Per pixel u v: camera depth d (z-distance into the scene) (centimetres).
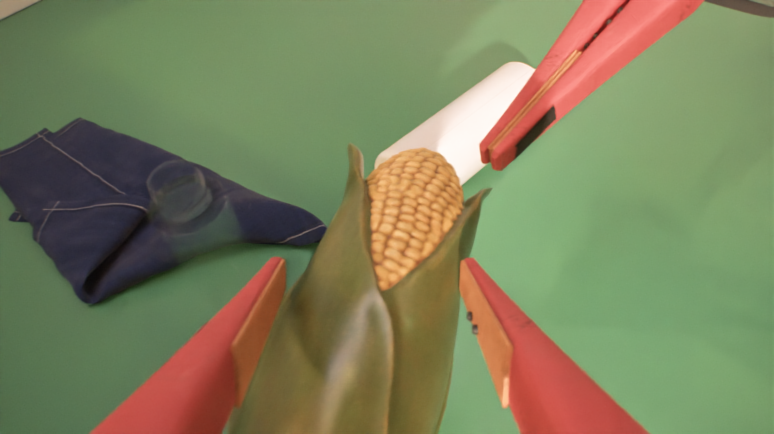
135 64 50.9
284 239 34.0
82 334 31.5
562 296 31.0
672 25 20.8
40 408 28.6
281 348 14.1
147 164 39.7
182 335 31.0
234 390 10.2
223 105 45.5
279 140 42.0
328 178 38.8
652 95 42.6
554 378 8.7
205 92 47.0
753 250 32.2
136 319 31.9
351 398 12.6
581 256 32.8
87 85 49.1
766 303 29.8
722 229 33.4
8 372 30.1
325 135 42.0
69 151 42.1
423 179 17.2
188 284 33.4
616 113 41.4
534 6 53.0
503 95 35.8
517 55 47.5
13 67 52.2
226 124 43.8
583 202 35.7
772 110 40.5
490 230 34.6
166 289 33.2
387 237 15.4
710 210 34.5
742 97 41.8
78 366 30.1
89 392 29.0
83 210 35.7
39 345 31.2
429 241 15.7
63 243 33.8
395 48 49.6
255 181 39.1
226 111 44.9
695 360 27.9
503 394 10.4
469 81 45.4
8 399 29.0
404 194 16.6
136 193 38.5
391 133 41.6
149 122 44.7
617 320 29.8
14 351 31.0
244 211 33.4
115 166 40.5
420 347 14.0
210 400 8.7
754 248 32.3
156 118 45.0
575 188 36.5
